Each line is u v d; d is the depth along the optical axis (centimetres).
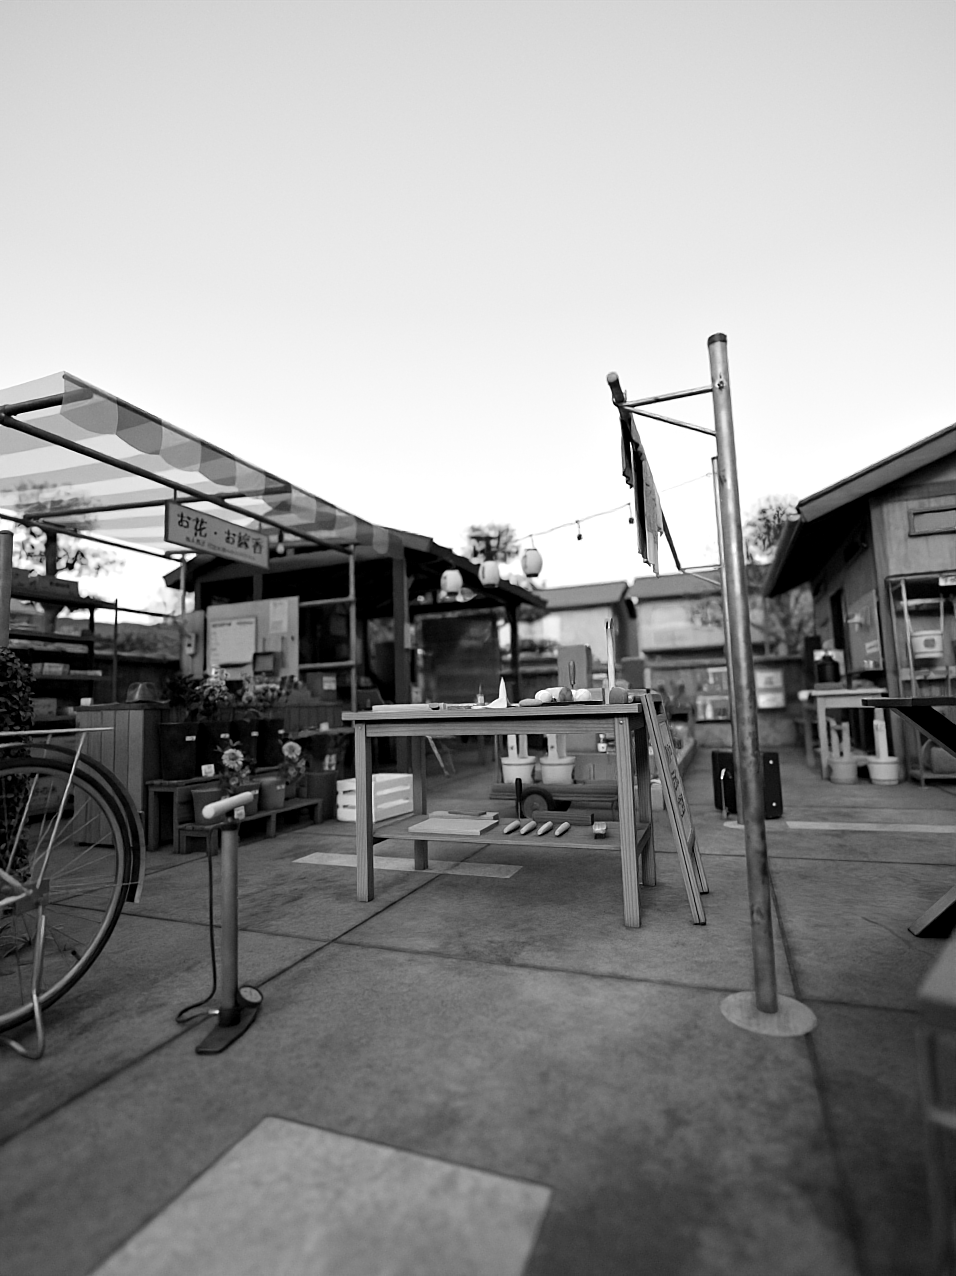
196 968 187.9
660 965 179.6
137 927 226.1
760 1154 103.0
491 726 236.4
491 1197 96.1
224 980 151.4
